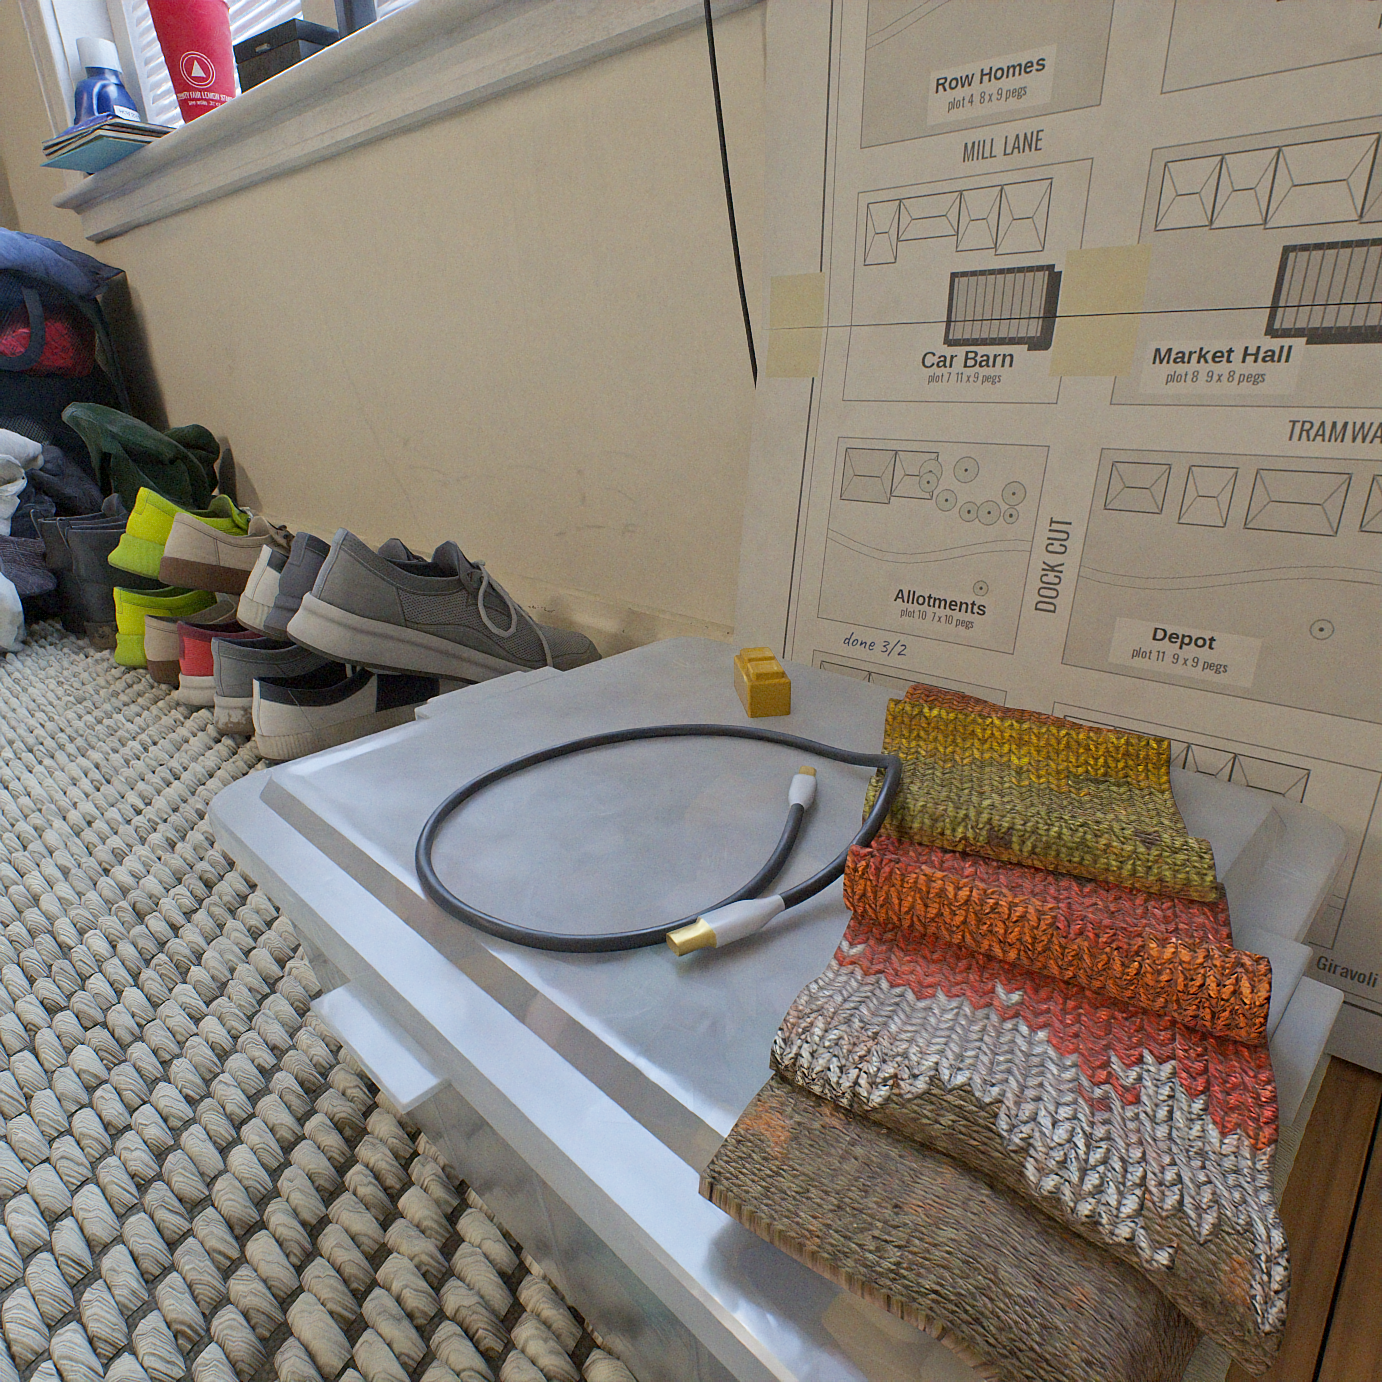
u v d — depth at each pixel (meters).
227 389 1.531
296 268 1.238
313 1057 0.505
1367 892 0.458
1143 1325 0.195
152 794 0.824
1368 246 0.419
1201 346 0.470
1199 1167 0.225
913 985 0.278
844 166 0.570
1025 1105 0.225
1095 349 0.503
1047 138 0.492
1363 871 0.458
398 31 0.864
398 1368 0.346
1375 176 0.411
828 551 0.633
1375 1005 0.463
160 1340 0.356
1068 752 0.414
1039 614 0.545
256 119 1.146
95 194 1.610
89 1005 0.547
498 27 0.813
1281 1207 0.402
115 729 0.975
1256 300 0.452
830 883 0.331
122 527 1.253
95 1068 0.500
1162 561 0.497
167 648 1.066
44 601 1.363
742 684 0.515
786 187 0.600
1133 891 0.324
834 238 0.588
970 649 0.576
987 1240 0.199
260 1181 0.430
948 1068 0.235
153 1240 0.398
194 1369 0.353
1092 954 0.270
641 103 0.746
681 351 0.795
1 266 1.512
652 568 0.906
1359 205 0.417
